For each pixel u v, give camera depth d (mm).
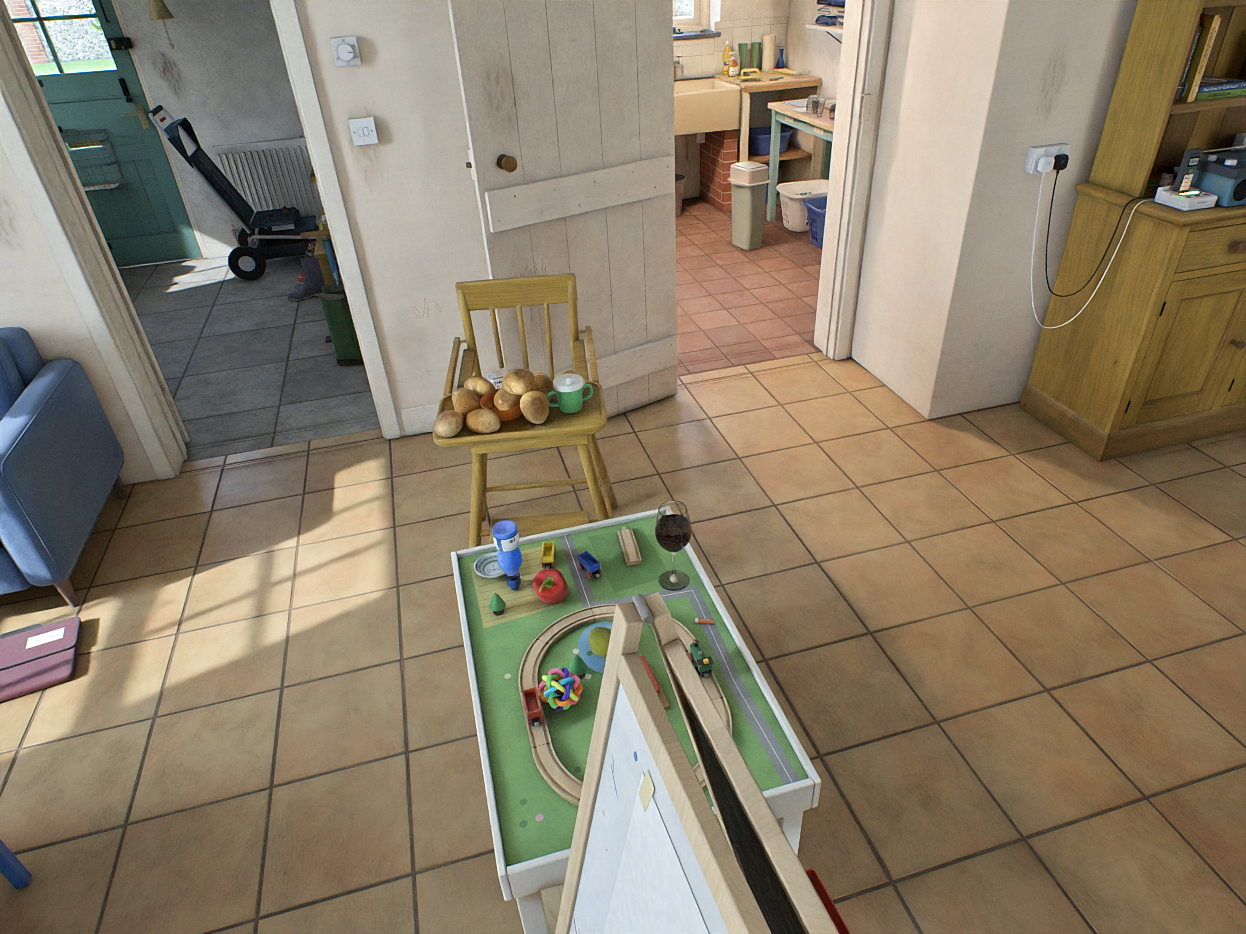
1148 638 2309
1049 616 2400
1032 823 1852
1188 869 1747
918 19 2947
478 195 2723
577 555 1959
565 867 1360
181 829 1937
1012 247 3028
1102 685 2176
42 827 1958
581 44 2673
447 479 3169
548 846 1373
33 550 2414
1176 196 2590
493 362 3409
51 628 2503
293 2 2531
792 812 1472
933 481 3010
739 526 2833
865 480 3035
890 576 2579
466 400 2000
